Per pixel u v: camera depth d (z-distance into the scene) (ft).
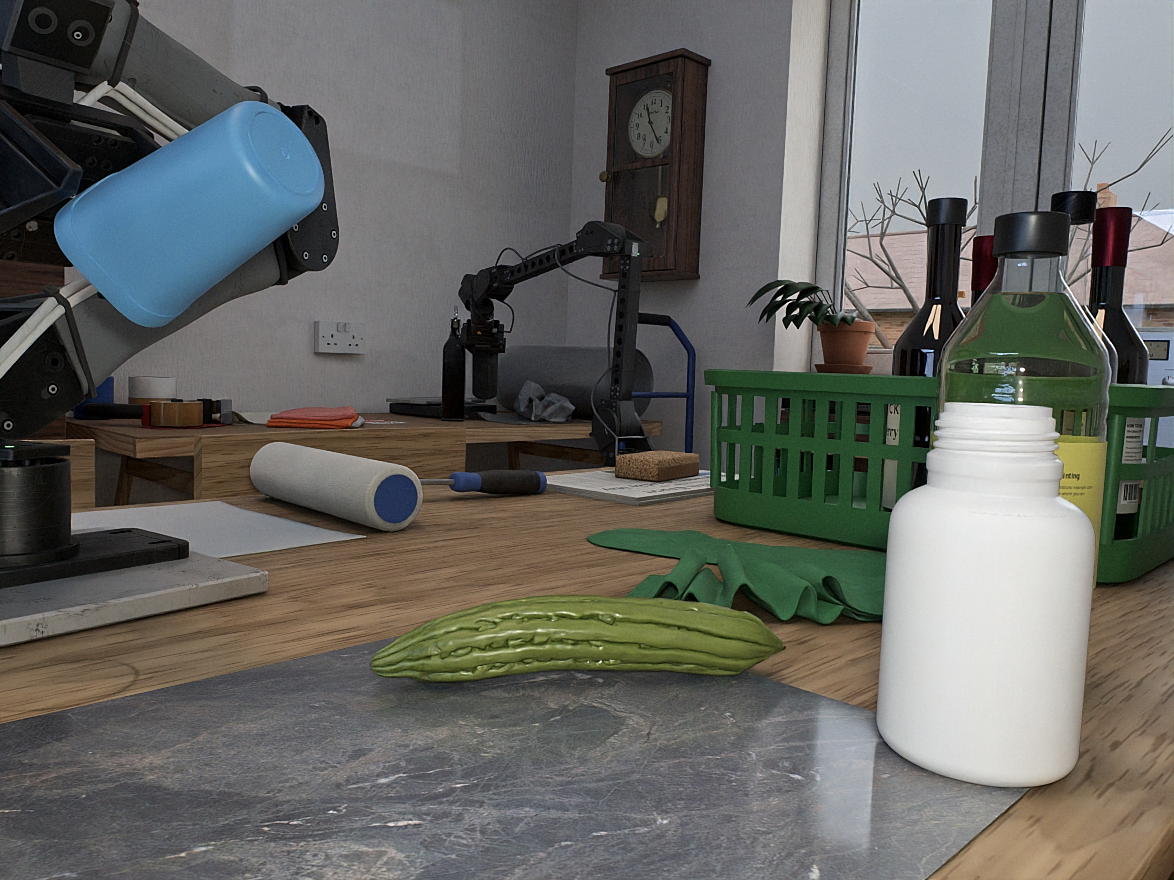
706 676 1.443
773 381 2.707
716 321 9.040
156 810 0.960
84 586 1.680
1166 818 1.038
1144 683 1.500
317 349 8.232
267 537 2.410
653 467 3.651
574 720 1.245
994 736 1.071
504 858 0.892
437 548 2.362
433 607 1.799
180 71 1.964
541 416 8.085
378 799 1.002
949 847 0.945
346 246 8.429
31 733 1.139
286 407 8.133
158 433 5.716
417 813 0.974
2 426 1.640
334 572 2.059
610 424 6.060
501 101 9.584
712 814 0.996
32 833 0.906
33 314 1.664
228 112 1.186
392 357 8.881
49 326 1.687
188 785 1.018
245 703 1.262
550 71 10.036
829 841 0.948
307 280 8.179
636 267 6.041
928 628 1.107
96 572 1.782
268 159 1.198
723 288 8.969
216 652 1.482
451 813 0.977
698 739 1.197
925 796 1.058
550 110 10.082
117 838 0.902
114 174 1.347
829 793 1.057
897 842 0.951
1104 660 1.617
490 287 7.124
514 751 1.139
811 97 8.687
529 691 1.349
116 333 1.852
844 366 8.107
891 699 1.163
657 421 8.973
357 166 8.443
